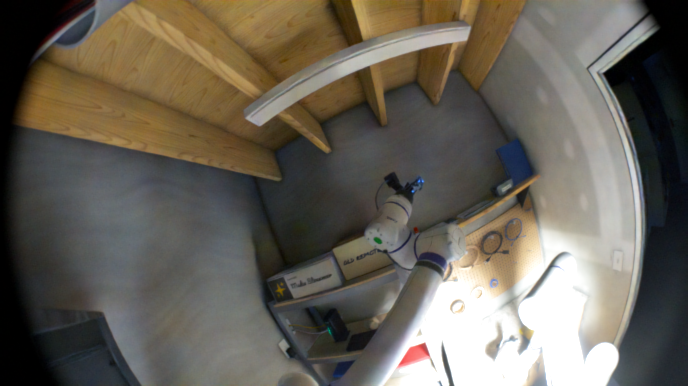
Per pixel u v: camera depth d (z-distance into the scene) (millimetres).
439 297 1086
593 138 261
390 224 555
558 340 162
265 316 875
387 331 338
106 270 162
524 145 859
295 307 877
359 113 1252
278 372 676
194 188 776
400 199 628
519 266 960
